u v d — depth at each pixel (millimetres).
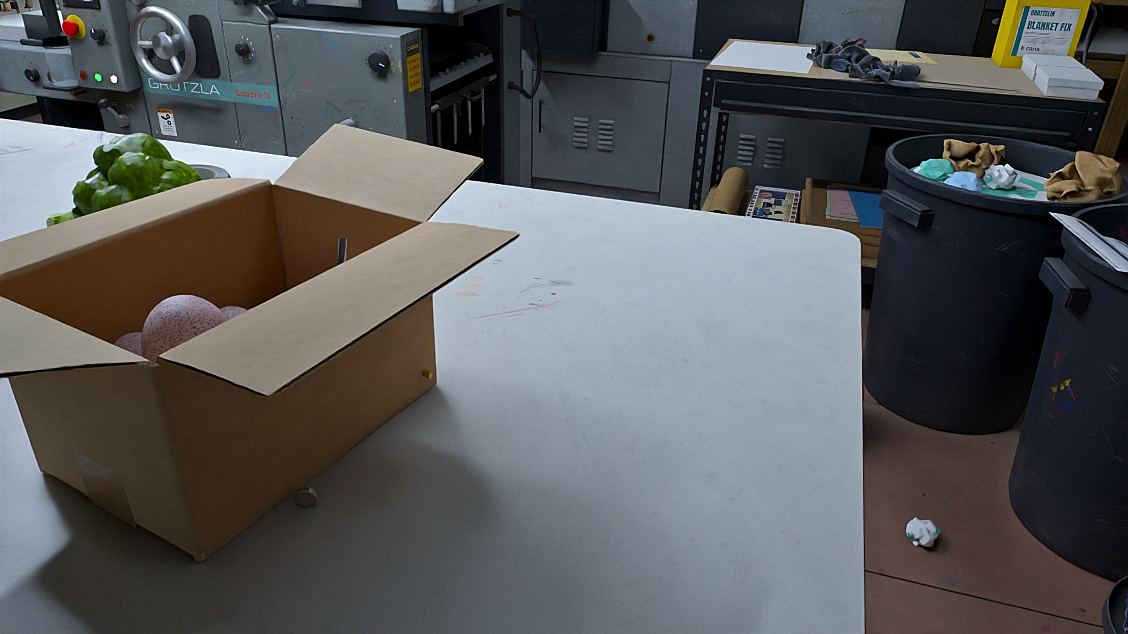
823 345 748
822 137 3162
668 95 3472
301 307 475
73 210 761
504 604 475
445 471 579
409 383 640
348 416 584
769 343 749
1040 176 2258
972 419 2178
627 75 3294
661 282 858
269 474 528
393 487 563
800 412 652
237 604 471
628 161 3454
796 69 2534
